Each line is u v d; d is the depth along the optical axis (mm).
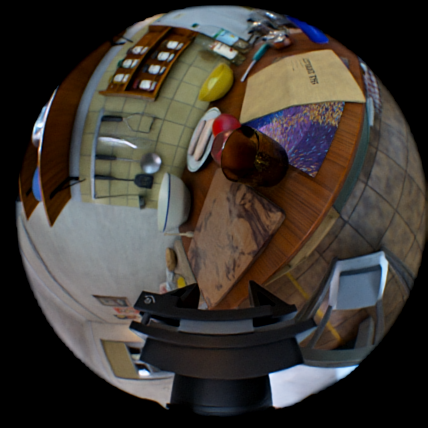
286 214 179
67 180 294
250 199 220
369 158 428
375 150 360
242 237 229
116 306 1095
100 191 464
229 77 279
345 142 97
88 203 452
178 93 392
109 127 332
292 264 641
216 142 215
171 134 505
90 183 409
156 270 1028
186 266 691
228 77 277
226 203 277
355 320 308
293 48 91
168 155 560
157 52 175
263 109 209
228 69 257
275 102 182
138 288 1080
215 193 318
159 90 335
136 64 167
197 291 106
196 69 334
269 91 190
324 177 131
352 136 86
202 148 407
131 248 765
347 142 95
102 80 148
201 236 365
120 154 435
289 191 177
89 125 259
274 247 191
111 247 672
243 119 262
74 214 413
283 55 130
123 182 515
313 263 809
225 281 258
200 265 361
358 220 543
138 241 764
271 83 182
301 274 876
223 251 273
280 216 171
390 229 289
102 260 677
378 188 393
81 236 496
